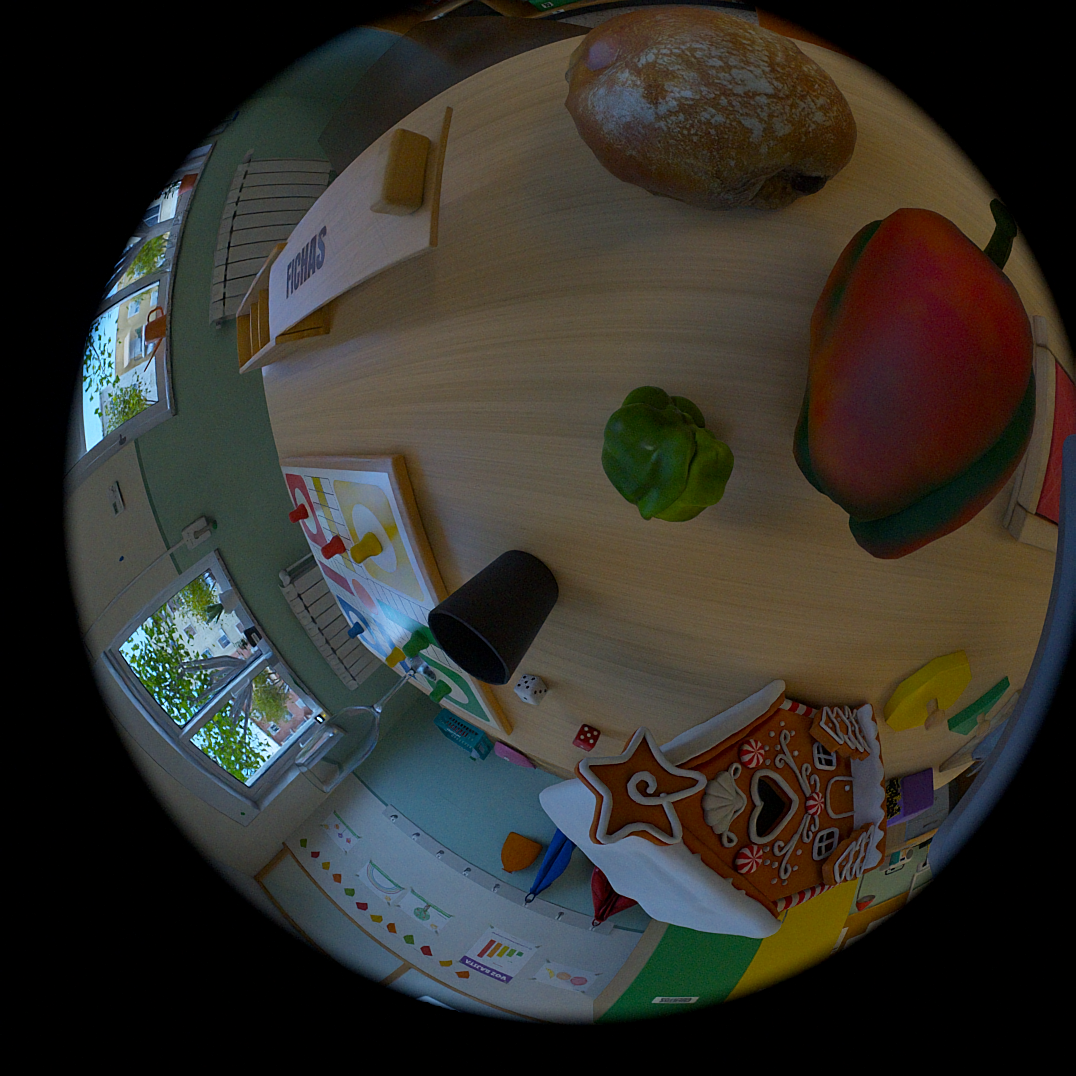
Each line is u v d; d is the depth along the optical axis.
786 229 0.069
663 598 0.157
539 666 0.236
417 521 0.212
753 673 0.153
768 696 0.130
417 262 0.133
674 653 0.170
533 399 0.141
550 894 0.800
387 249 0.085
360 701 1.520
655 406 0.094
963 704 0.077
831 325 0.053
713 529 0.131
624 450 0.087
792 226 0.068
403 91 0.209
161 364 0.363
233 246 0.435
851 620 0.115
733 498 0.122
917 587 0.091
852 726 0.112
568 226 0.100
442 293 0.136
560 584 0.183
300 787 0.893
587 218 0.096
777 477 0.110
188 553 0.600
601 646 0.193
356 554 0.224
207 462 0.684
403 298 0.146
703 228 0.083
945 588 0.082
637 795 0.074
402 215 0.073
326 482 0.256
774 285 0.082
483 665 0.160
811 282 0.075
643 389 0.096
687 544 0.139
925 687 0.088
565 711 0.257
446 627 0.160
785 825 0.073
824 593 0.118
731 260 0.084
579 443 0.141
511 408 0.148
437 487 0.195
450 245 0.122
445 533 0.212
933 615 0.088
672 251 0.091
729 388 0.106
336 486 0.246
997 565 0.057
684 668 0.173
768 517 0.118
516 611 0.148
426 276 0.135
